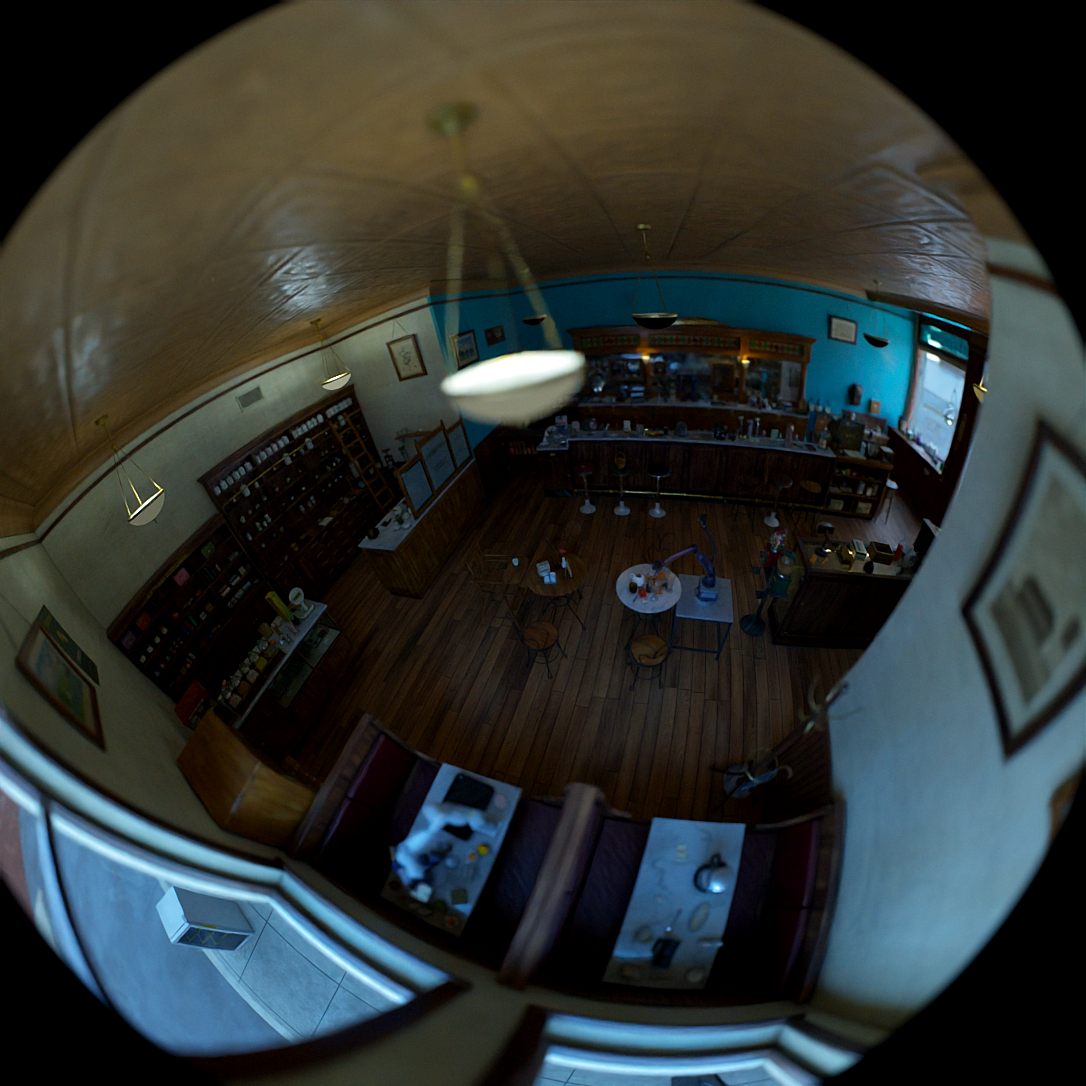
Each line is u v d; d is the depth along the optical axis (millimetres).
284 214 665
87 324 347
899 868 369
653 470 4555
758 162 534
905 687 819
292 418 4309
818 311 3916
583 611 3958
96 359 579
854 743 1102
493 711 3218
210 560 3563
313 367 4709
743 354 5147
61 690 541
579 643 3637
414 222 1307
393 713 3364
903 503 3883
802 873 905
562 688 3272
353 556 5732
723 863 1123
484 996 625
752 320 4734
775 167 521
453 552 5317
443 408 5198
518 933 957
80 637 1215
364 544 4277
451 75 222
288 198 565
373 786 1948
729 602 2835
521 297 6071
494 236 2065
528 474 6796
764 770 2134
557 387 847
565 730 2931
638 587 3078
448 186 940
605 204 1441
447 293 4269
